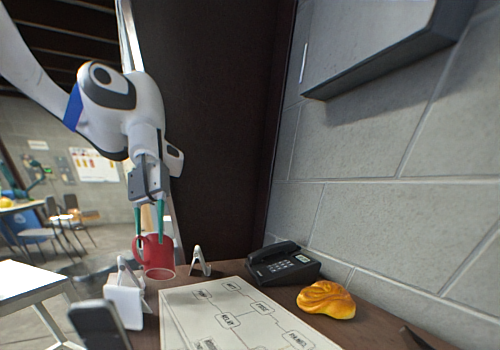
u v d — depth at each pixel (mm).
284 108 662
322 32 416
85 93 378
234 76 646
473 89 305
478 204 323
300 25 549
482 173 313
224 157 767
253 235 1007
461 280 359
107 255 2049
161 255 458
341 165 521
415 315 435
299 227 710
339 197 545
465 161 327
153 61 568
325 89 464
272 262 654
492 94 291
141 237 448
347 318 442
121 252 2143
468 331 364
